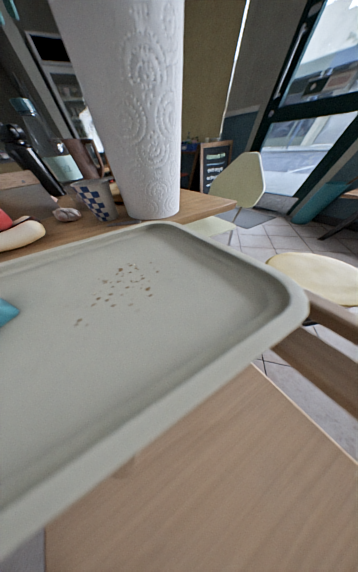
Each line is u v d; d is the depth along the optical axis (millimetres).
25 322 121
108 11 110
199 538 128
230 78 1363
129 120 164
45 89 1757
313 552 120
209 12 1225
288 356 101
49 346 104
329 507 134
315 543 123
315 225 1458
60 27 128
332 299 363
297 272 443
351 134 1049
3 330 117
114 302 129
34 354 101
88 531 134
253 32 1118
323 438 164
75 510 143
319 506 135
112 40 121
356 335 91
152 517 137
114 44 123
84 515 141
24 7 1612
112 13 111
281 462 154
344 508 133
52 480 53
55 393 83
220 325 106
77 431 71
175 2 118
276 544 124
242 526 131
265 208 1830
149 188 237
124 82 140
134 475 155
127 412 74
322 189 1207
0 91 2815
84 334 109
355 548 120
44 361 97
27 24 1687
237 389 201
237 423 177
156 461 161
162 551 125
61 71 1735
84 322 116
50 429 73
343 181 1205
